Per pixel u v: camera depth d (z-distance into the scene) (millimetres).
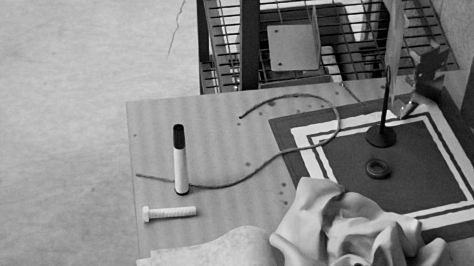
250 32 1464
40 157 2644
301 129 1451
